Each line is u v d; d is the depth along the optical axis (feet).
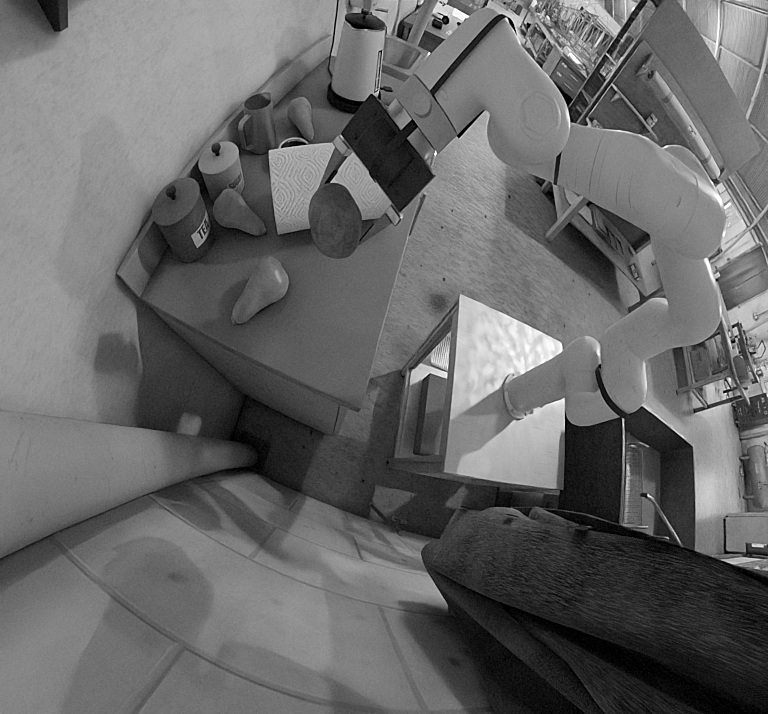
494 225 6.631
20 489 0.215
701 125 3.693
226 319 1.385
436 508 4.246
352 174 1.402
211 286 1.409
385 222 0.983
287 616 0.786
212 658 0.425
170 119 1.047
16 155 0.356
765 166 8.945
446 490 4.377
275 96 1.924
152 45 0.702
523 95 0.573
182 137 1.205
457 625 1.138
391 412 4.522
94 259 0.863
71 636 0.217
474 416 2.341
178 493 1.290
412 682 0.635
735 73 9.429
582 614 0.458
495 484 3.442
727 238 14.159
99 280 0.931
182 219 1.128
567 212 6.289
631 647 0.334
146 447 0.846
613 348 1.327
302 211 1.398
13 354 0.499
